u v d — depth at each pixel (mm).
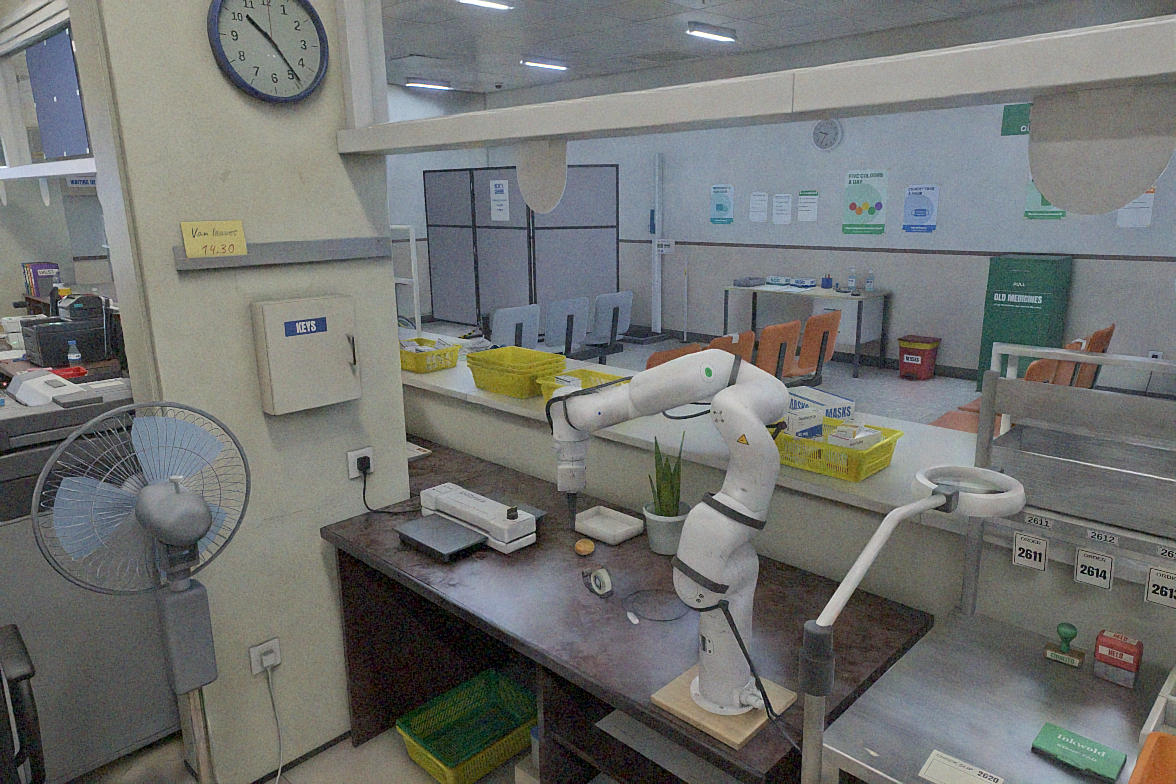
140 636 2427
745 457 1324
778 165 8167
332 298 2228
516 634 1769
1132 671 1433
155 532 1651
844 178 7706
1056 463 1725
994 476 1360
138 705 2457
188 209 2007
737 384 1369
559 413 1648
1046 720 1359
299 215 2209
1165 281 6122
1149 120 1042
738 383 1454
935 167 7112
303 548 2375
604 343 7016
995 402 1573
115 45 1848
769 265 8443
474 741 2528
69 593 2274
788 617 1820
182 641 1766
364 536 2287
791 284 8119
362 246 2353
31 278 6193
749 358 4940
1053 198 1130
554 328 6408
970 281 7076
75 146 4189
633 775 1667
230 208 2077
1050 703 1403
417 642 2655
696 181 8899
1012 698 1416
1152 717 1283
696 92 1395
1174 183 5984
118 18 1844
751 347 4916
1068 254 6525
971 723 1351
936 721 1356
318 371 2230
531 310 6159
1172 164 5973
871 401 6553
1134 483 1633
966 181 6956
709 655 1466
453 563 2110
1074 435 1914
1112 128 1070
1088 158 1093
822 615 1040
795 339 5278
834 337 5683
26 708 1781
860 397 6684
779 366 5178
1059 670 1497
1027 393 1530
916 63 1135
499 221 8676
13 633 1957
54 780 2328
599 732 1799
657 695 1521
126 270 2053
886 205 7471
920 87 1137
